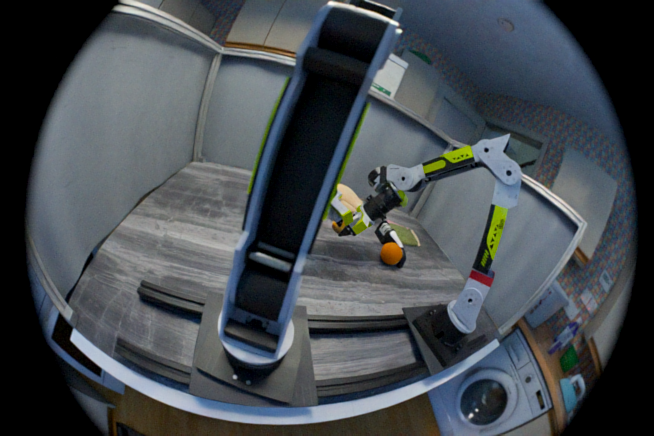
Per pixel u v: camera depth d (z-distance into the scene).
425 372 0.293
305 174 0.169
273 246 0.191
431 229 1.027
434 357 0.315
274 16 0.697
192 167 0.677
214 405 0.156
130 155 0.289
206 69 0.498
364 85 0.109
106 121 0.147
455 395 0.715
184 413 0.410
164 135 0.428
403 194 0.456
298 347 0.254
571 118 0.387
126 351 0.118
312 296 0.410
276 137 0.131
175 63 0.293
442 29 0.768
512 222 0.558
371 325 0.359
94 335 0.090
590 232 0.294
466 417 0.526
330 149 0.162
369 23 0.083
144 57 0.156
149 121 0.325
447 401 0.739
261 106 0.702
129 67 0.129
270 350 0.168
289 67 0.616
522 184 0.511
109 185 0.227
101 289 0.159
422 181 0.442
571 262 0.511
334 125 0.155
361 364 0.305
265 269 0.177
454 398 0.708
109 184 0.226
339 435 0.614
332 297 0.428
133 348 0.129
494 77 0.945
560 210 0.328
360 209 0.503
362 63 0.098
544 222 0.404
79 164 0.106
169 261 0.314
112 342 0.116
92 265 0.168
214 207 0.528
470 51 0.836
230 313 0.175
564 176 0.491
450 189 0.929
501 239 0.603
